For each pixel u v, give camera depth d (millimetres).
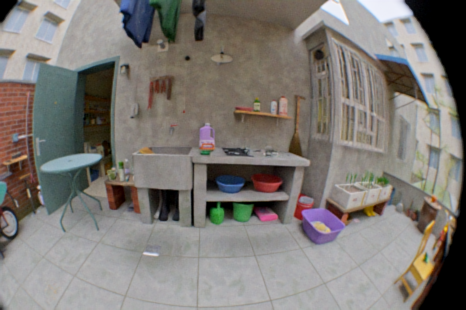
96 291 682
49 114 1278
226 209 2117
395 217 1278
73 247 1014
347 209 1326
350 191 1443
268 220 1820
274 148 2056
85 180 2307
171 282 953
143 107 1866
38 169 1175
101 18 1381
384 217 1408
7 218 545
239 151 1766
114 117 1868
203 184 1561
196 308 749
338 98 1370
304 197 1863
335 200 1531
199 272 1080
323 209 1640
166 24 673
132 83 1774
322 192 1684
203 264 1170
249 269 1109
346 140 1608
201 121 1943
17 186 953
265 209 1968
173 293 855
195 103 1885
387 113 1395
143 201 1589
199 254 1287
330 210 1607
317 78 1593
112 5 1318
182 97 1860
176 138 1984
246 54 1731
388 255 710
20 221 895
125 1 394
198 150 1738
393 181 1741
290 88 1853
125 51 1636
